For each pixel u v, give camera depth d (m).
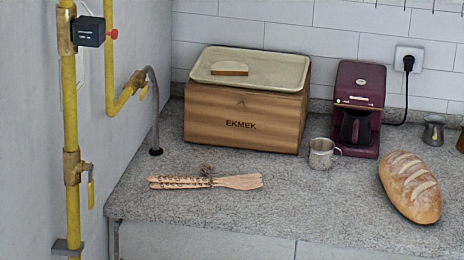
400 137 2.429
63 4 1.485
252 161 2.242
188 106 2.252
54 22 1.568
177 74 2.545
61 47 1.512
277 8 2.425
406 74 2.415
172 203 2.035
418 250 1.949
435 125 2.372
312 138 2.384
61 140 1.677
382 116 2.511
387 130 2.463
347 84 2.247
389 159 2.154
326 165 2.219
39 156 1.572
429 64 2.437
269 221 1.994
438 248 1.948
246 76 2.316
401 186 2.048
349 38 2.435
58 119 1.646
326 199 2.099
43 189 1.612
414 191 2.024
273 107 2.224
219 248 2.049
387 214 2.059
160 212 1.997
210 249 2.054
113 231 2.066
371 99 2.230
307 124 2.460
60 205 1.717
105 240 2.065
